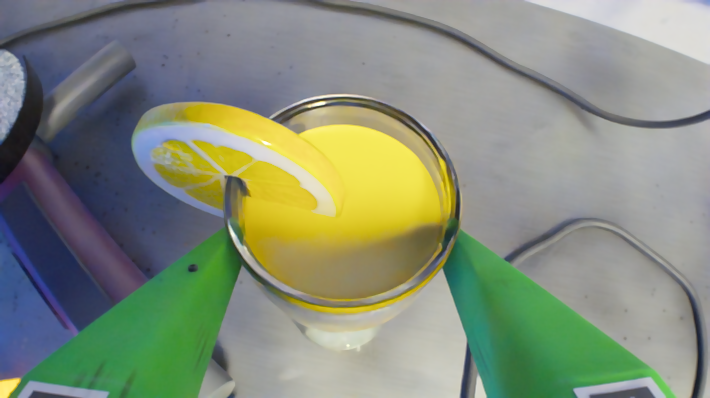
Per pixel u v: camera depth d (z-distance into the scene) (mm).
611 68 395
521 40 398
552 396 70
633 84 389
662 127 320
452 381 277
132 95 347
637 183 345
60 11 385
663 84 394
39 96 257
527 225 323
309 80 362
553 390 71
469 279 120
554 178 341
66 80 305
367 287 143
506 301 100
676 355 289
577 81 384
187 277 108
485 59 384
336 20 391
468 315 120
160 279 106
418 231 152
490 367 100
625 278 311
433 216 154
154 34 375
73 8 386
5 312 269
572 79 384
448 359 282
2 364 254
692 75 405
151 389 73
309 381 271
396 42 385
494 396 96
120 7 383
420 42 387
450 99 364
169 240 301
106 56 316
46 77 351
